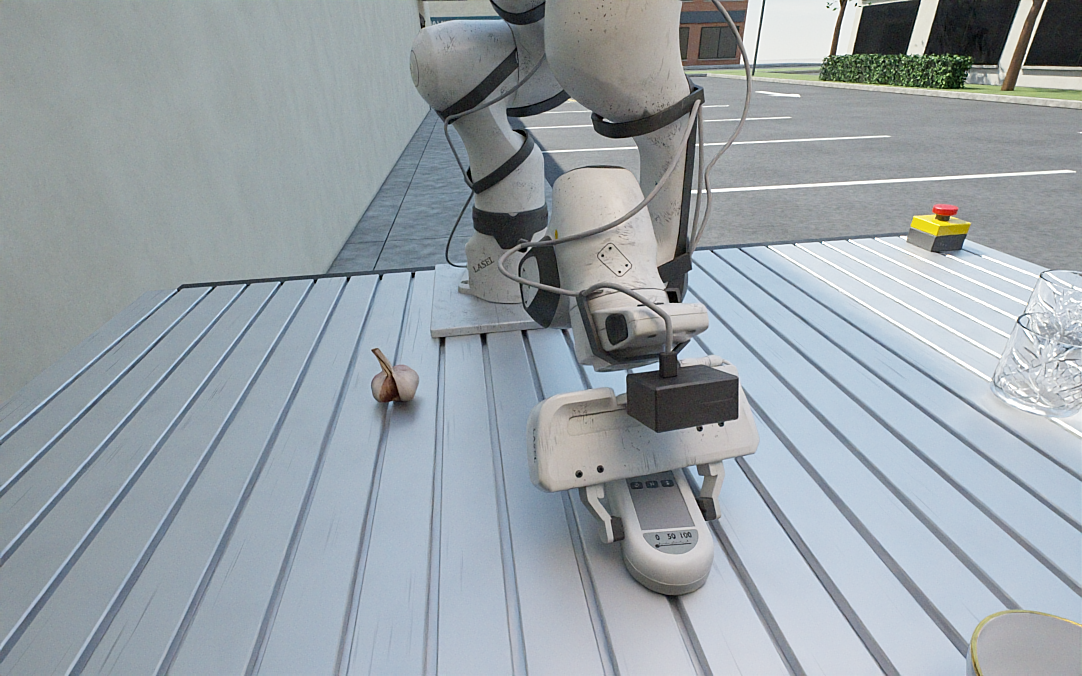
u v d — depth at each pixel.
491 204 0.783
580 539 0.457
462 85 0.681
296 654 0.367
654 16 0.397
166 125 1.767
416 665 0.358
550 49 0.433
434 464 0.544
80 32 1.404
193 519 0.477
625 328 0.386
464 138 0.750
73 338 1.297
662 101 0.446
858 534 0.445
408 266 3.516
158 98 1.734
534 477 0.415
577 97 0.452
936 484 0.493
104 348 0.770
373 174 5.329
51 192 1.265
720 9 0.506
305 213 3.123
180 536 0.461
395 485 0.509
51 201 1.263
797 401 0.613
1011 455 0.525
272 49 2.800
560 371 0.684
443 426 0.589
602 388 0.420
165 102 1.772
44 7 1.289
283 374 0.694
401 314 0.847
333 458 0.546
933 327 0.764
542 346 0.743
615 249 0.438
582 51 0.409
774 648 0.362
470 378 0.674
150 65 1.704
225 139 2.183
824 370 0.673
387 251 3.798
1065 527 0.446
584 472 0.410
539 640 0.371
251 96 2.480
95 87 1.444
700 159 0.488
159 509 0.489
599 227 0.434
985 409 0.591
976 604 0.387
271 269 2.552
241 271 2.232
